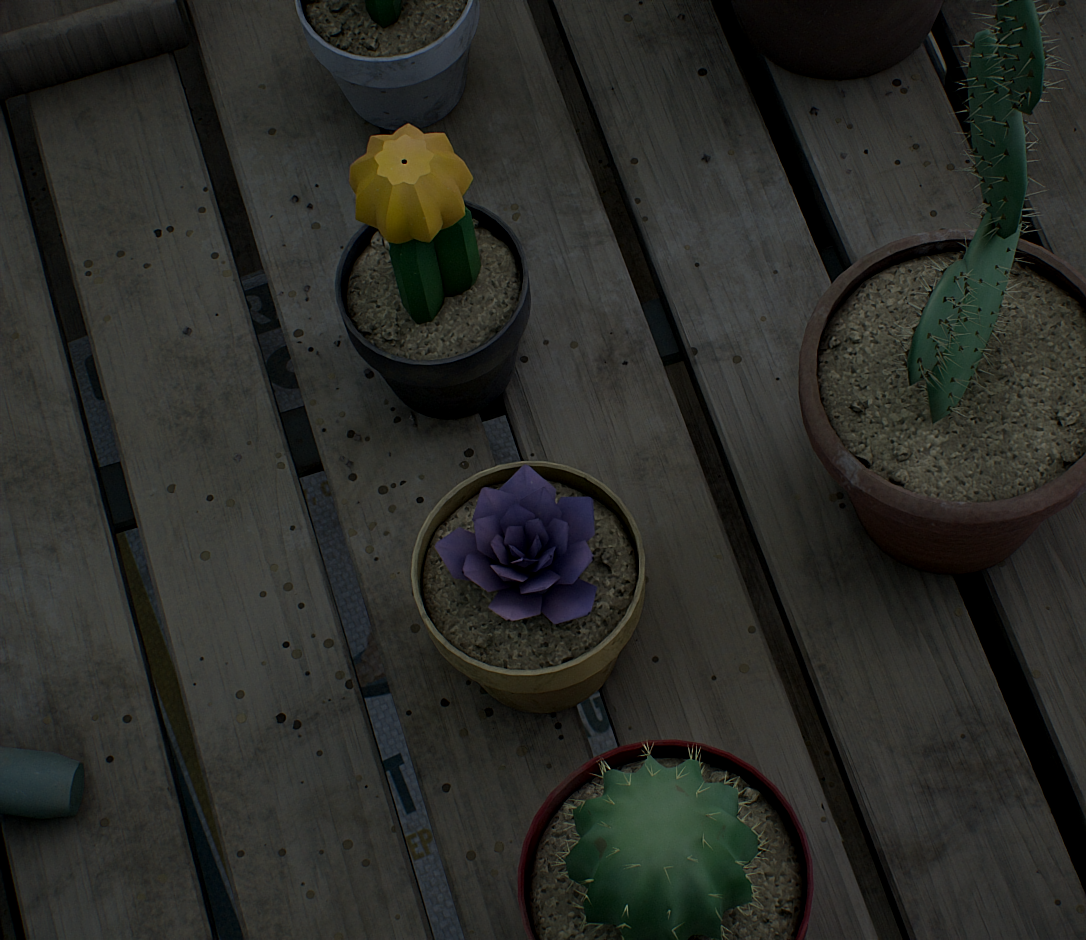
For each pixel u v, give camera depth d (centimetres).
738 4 109.5
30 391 106.9
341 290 100.5
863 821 97.5
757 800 89.3
